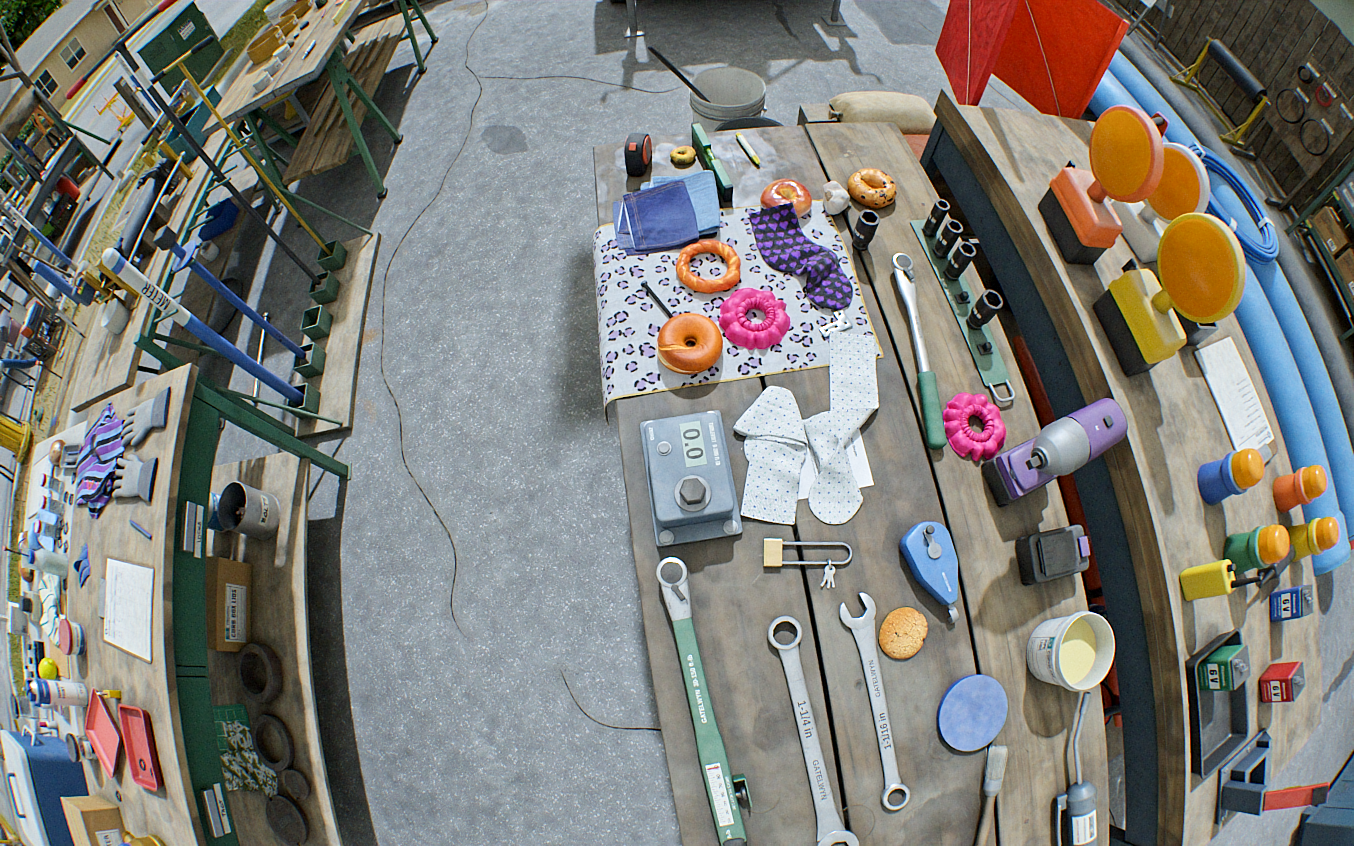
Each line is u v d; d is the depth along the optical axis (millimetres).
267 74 1364
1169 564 660
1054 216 886
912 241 970
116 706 588
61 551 773
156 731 587
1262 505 677
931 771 632
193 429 923
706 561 765
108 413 854
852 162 1053
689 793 639
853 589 742
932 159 1193
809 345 887
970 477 796
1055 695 656
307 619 1251
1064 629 609
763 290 927
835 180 1031
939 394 850
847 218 994
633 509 795
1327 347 1426
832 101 2061
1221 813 445
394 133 2232
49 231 2160
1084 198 787
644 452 816
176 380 892
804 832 609
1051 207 889
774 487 797
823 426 830
